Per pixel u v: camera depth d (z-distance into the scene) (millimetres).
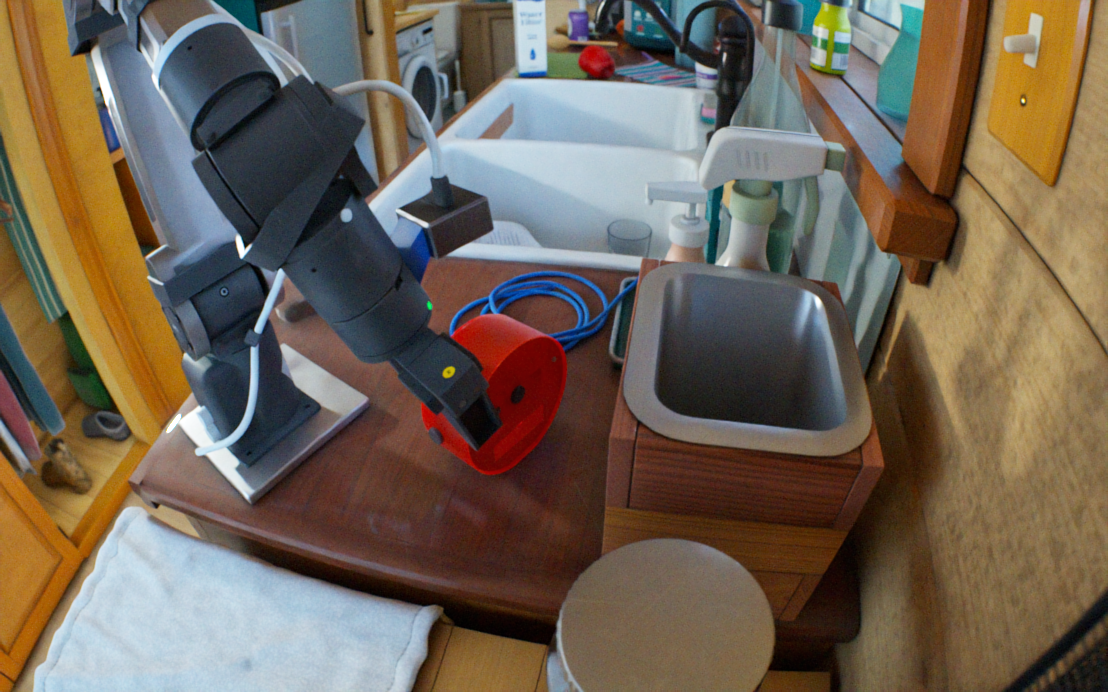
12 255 1425
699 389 428
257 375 433
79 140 1183
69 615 364
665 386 424
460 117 1124
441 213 331
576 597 230
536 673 377
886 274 390
